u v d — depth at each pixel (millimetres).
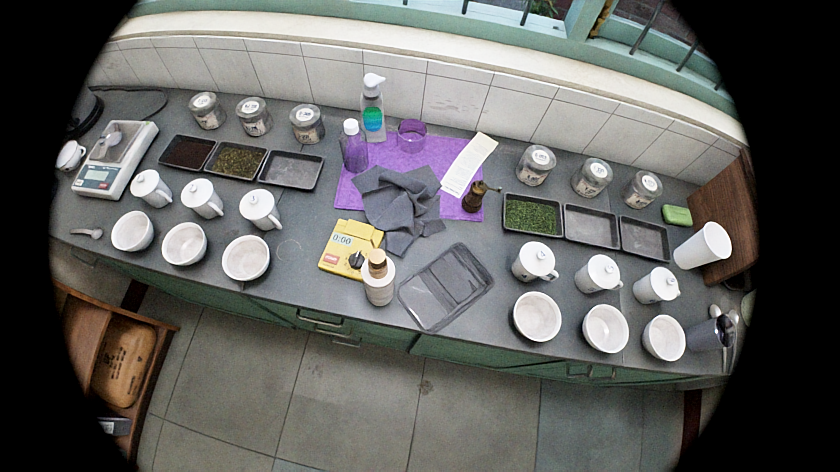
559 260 679
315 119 732
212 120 771
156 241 652
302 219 692
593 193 734
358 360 1405
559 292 648
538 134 789
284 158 759
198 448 1200
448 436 1287
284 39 681
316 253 660
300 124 722
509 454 1262
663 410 1342
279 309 937
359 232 659
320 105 844
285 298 616
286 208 702
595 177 700
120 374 1095
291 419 1284
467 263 663
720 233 614
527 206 728
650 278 597
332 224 690
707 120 636
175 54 743
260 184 726
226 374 1344
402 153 780
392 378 1380
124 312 1060
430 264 658
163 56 752
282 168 747
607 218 728
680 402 1356
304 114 738
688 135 668
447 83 709
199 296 1121
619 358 592
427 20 673
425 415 1320
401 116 828
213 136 784
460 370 1407
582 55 665
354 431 1280
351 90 779
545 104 703
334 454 1236
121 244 613
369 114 714
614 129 717
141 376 1172
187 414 1256
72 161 687
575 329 615
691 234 728
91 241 642
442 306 620
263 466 1195
